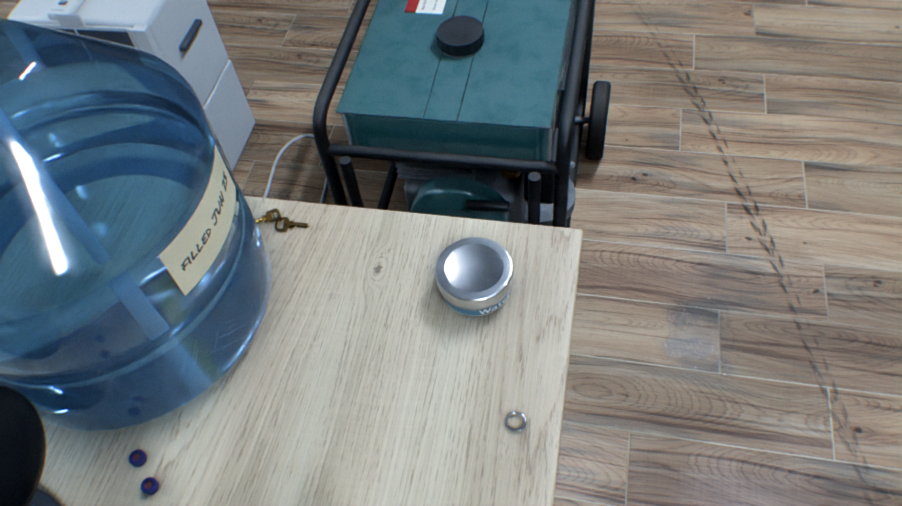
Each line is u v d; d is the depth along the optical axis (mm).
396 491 585
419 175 1555
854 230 1716
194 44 1730
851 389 1500
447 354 650
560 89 1397
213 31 1807
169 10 1617
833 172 1817
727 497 1401
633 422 1501
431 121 1296
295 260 724
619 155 1912
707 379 1540
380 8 1484
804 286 1644
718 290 1658
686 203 1804
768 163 1852
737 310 1625
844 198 1770
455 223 732
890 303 1600
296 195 1936
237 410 638
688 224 1768
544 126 1257
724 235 1741
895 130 1876
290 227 747
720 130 1929
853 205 1756
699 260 1708
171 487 604
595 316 1648
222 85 1877
